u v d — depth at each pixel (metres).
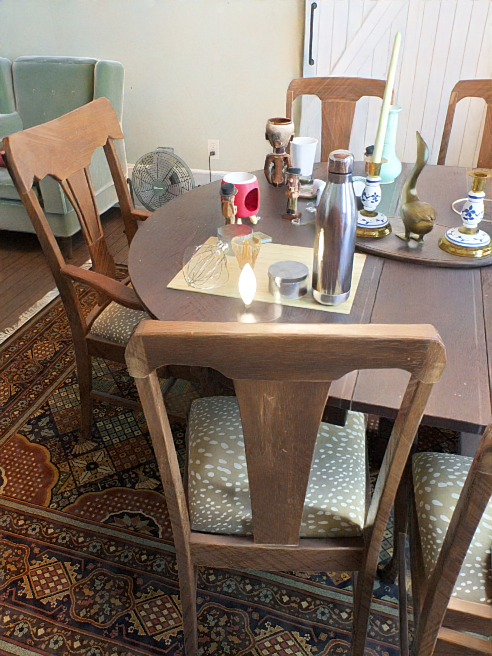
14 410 2.022
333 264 1.071
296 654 1.293
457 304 1.137
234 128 3.238
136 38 3.137
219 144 3.317
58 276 1.532
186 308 1.141
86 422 1.846
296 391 0.733
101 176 3.119
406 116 2.864
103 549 1.533
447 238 1.312
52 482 1.736
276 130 1.627
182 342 0.665
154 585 1.442
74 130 1.596
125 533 1.575
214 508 1.060
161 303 1.160
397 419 0.808
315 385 0.721
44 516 1.630
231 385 1.065
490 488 0.600
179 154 3.429
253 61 3.011
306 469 0.874
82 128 1.627
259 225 1.496
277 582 1.443
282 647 1.306
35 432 1.925
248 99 3.126
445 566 0.739
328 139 2.130
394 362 0.675
